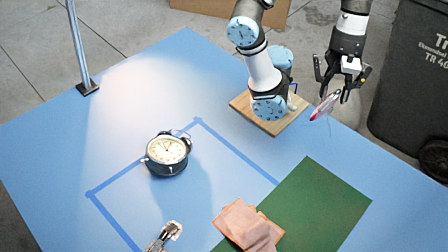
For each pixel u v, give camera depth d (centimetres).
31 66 250.1
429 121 171.8
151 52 145.1
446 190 94.0
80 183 97.7
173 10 309.0
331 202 92.8
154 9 310.1
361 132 204.9
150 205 93.0
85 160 104.1
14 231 155.8
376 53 263.1
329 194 94.8
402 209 90.3
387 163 102.3
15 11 305.9
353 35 78.2
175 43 149.8
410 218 88.1
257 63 95.0
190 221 89.5
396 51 170.9
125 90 128.0
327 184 97.3
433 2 145.3
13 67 248.6
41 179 98.1
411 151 187.0
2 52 261.5
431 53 157.2
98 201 93.5
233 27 89.2
